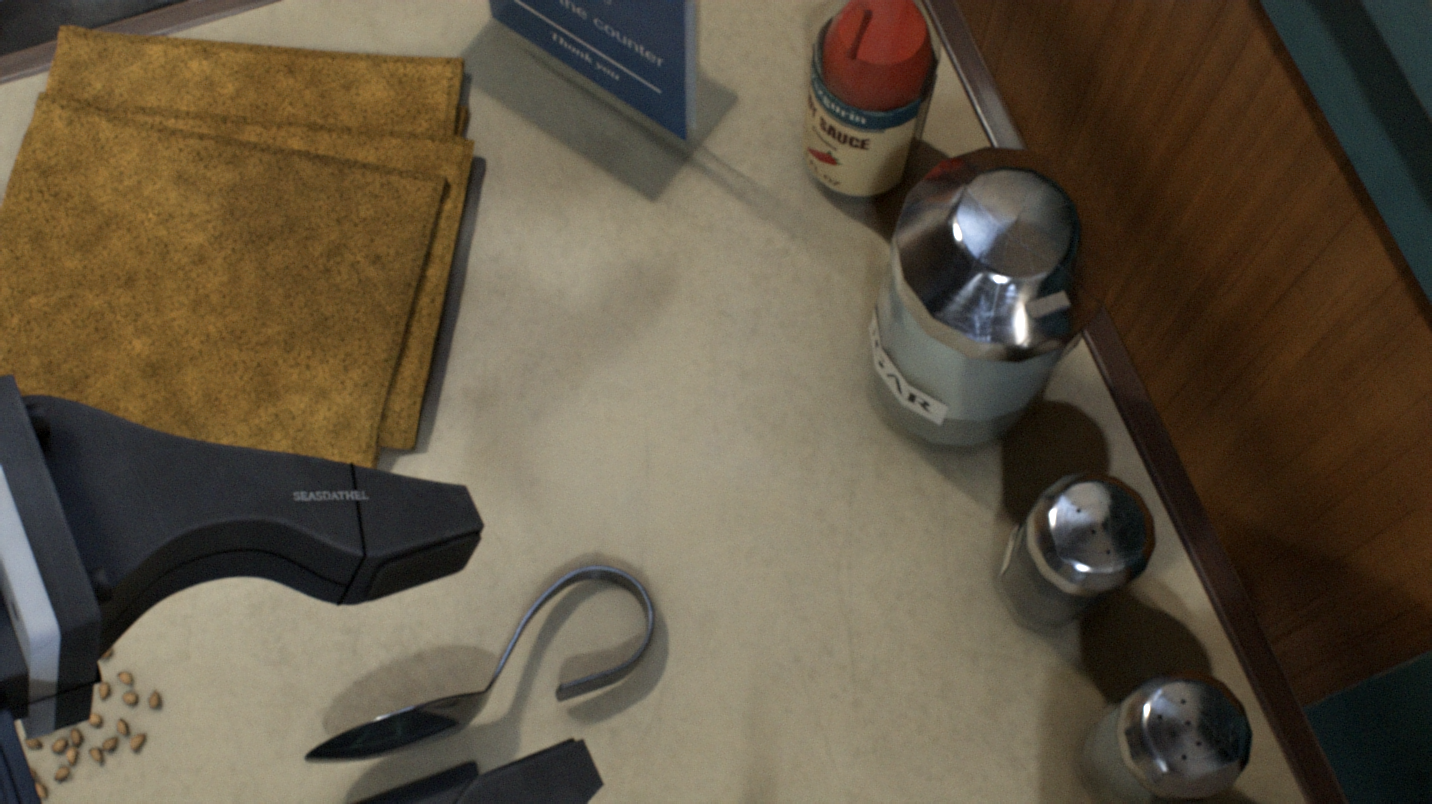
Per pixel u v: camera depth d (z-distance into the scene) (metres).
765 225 0.643
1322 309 0.547
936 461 0.610
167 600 0.591
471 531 0.271
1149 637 0.587
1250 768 0.572
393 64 0.659
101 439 0.250
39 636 0.223
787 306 0.631
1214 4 0.549
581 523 0.601
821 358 0.624
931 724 0.576
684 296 0.632
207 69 0.657
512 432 0.613
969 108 0.661
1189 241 0.627
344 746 0.536
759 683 0.581
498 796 0.248
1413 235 0.465
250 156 0.634
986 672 0.583
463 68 0.661
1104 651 0.586
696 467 0.609
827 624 0.589
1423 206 0.456
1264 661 0.585
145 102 0.651
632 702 0.579
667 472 0.608
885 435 0.613
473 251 0.639
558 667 0.583
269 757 0.572
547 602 0.583
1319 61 0.482
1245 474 0.649
